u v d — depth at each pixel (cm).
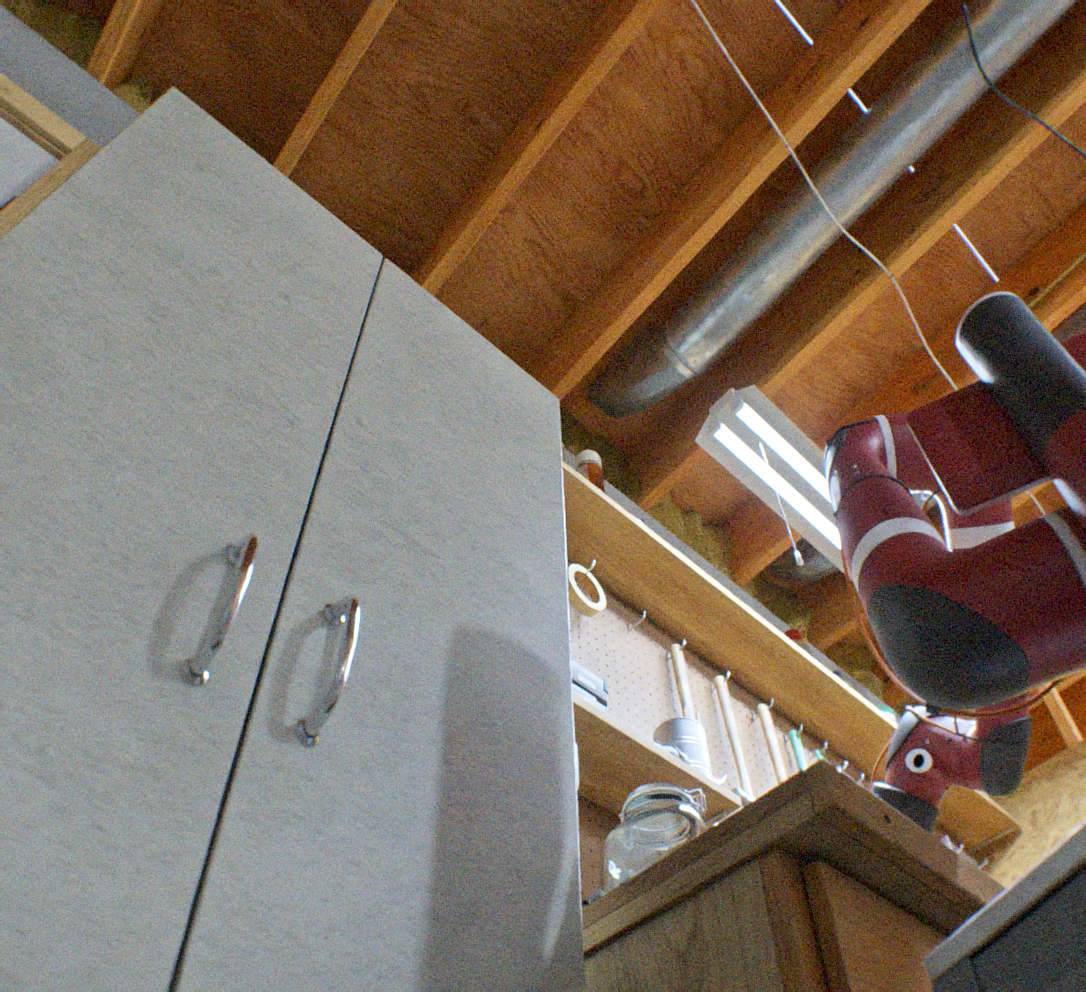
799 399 242.1
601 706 138.2
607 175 205.8
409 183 207.0
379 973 54.8
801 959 58.3
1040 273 209.1
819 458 187.5
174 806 51.8
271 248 96.6
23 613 52.0
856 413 241.2
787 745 207.1
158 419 69.4
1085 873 43.3
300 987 50.7
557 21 186.0
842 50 174.0
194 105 103.1
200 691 57.8
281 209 103.2
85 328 69.4
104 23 185.3
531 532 100.4
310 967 51.9
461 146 201.9
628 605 191.9
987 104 192.2
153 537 62.4
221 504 69.0
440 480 93.4
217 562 65.3
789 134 177.0
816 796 63.0
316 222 107.5
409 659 73.9
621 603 190.3
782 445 182.2
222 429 74.1
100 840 47.6
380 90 194.5
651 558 184.8
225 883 51.2
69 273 71.7
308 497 76.9
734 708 198.9
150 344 73.8
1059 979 43.4
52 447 60.5
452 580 84.6
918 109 175.1
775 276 196.4
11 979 40.6
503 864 67.8
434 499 90.5
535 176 206.1
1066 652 73.3
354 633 64.5
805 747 213.5
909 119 176.3
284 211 103.5
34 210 73.0
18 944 41.7
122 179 84.5
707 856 68.7
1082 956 42.2
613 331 203.8
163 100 98.7
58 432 61.7
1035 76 182.8
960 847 248.5
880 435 112.3
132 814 49.7
